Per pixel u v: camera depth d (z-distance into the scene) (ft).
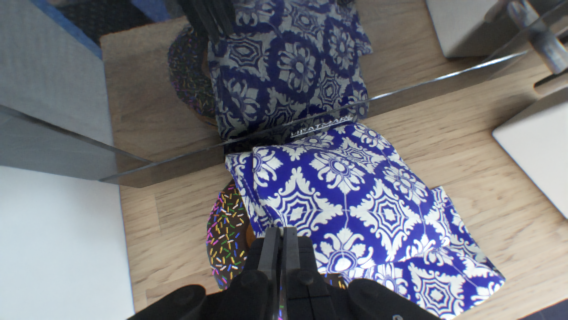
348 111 0.519
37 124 0.243
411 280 0.567
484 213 0.635
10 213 0.378
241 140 0.477
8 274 0.351
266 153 0.445
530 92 0.740
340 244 0.371
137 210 0.631
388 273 0.555
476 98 0.733
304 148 0.481
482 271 0.498
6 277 0.348
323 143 0.613
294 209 0.401
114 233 0.584
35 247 0.399
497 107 0.724
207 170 0.663
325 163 0.444
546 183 0.621
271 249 0.284
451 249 0.504
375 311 0.176
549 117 0.539
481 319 0.565
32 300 0.371
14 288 0.353
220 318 0.176
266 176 0.416
